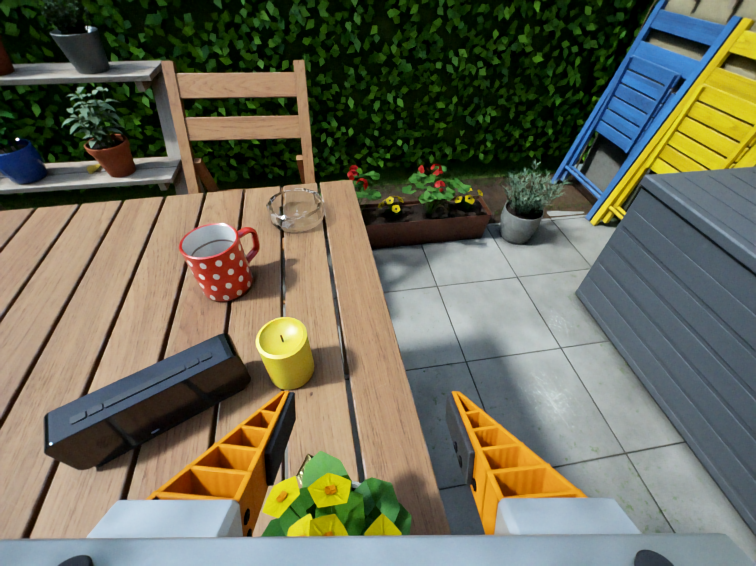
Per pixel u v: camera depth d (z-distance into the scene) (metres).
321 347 0.491
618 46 1.958
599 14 1.754
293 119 1.139
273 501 0.233
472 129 2.081
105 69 1.077
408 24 1.624
